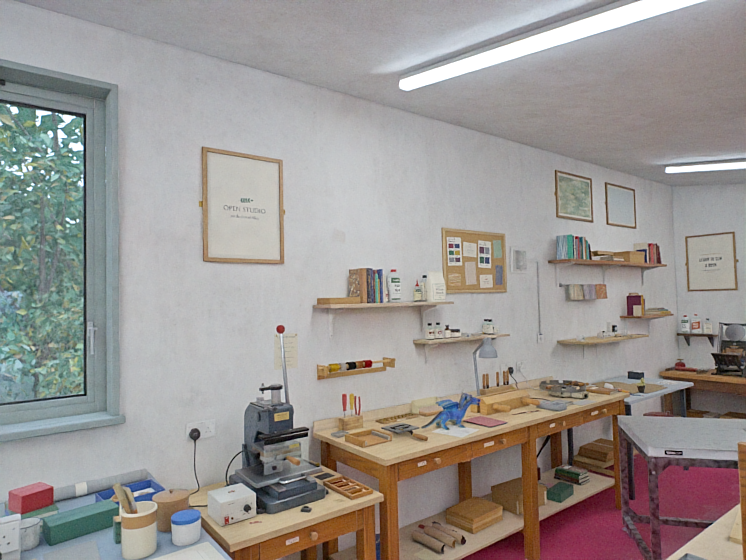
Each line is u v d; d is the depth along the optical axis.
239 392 2.660
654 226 5.752
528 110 3.255
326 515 2.152
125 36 2.393
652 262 5.230
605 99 2.918
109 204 2.341
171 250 2.480
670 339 5.879
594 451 4.364
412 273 3.448
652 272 5.671
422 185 3.543
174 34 2.383
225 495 2.114
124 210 2.357
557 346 4.468
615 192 5.212
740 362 5.100
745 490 0.969
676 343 5.974
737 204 5.539
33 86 2.260
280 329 2.572
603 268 4.990
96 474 2.240
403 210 3.423
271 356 2.781
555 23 1.981
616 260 4.814
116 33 2.370
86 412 2.331
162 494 1.778
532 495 3.079
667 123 3.336
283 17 2.114
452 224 3.712
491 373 3.907
